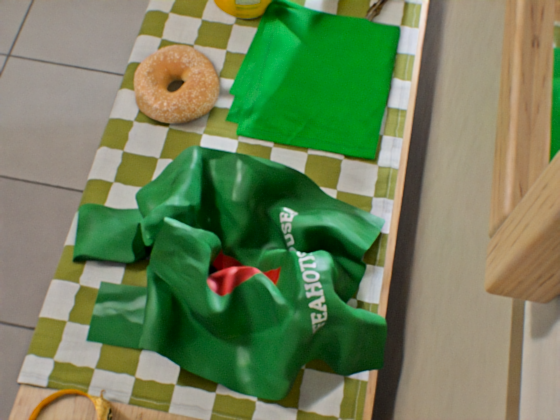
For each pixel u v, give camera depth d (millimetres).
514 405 277
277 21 713
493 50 451
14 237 1506
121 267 606
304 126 665
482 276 368
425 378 475
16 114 1635
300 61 695
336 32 709
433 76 749
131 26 1747
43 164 1581
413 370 529
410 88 690
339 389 565
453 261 453
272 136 662
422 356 502
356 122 666
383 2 727
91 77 1681
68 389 553
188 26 716
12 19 1751
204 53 703
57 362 570
